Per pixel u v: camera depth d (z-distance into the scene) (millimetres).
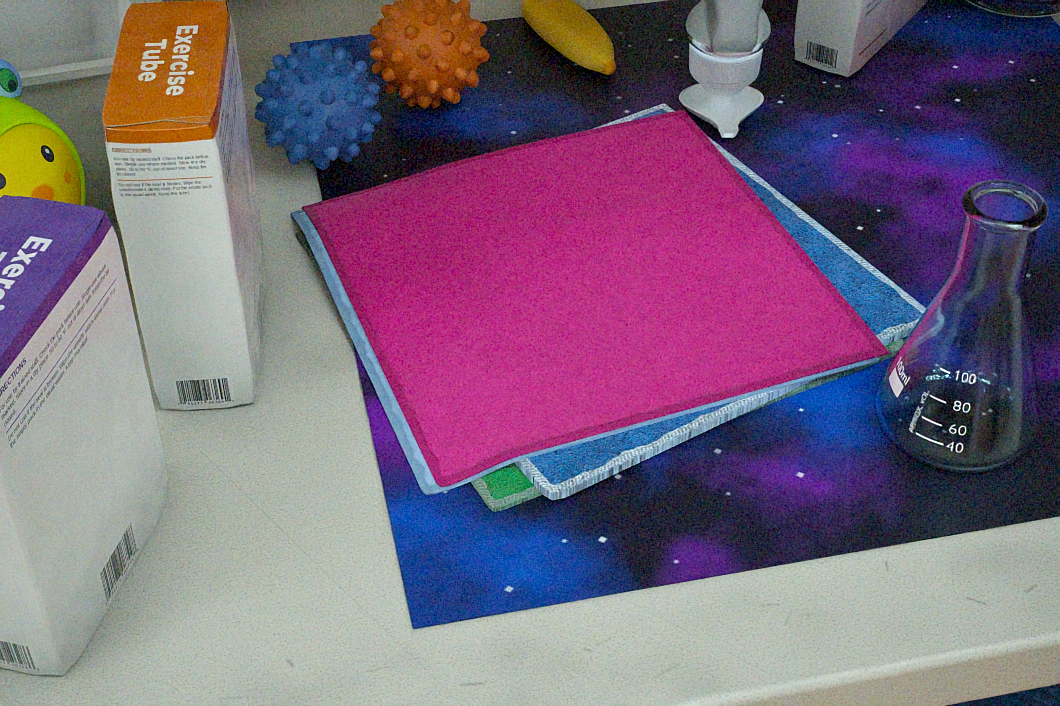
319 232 719
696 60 780
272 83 741
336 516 603
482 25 794
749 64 775
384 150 783
